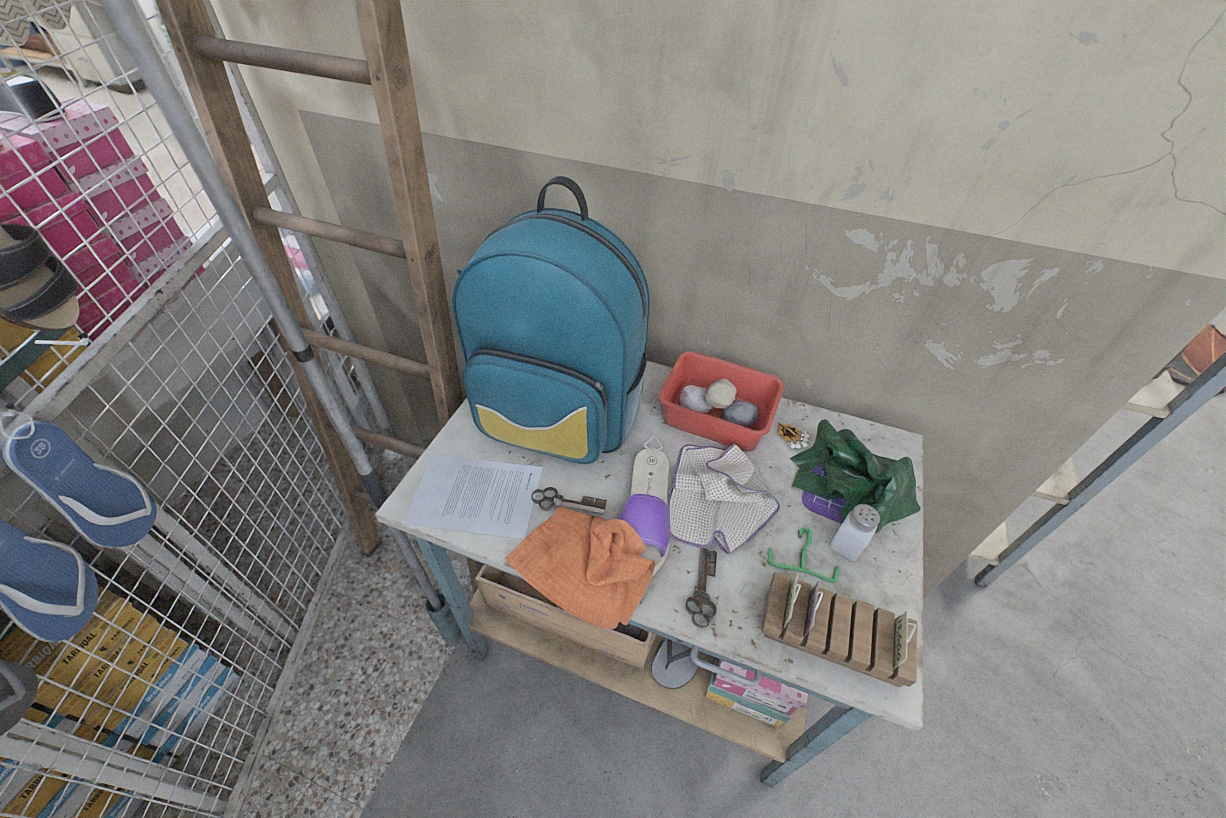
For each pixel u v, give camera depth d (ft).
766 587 2.819
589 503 3.116
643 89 2.851
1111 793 4.318
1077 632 5.168
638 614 2.717
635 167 3.158
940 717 4.667
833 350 3.515
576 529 2.920
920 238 2.856
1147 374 2.908
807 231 3.048
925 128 2.520
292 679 4.437
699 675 4.132
